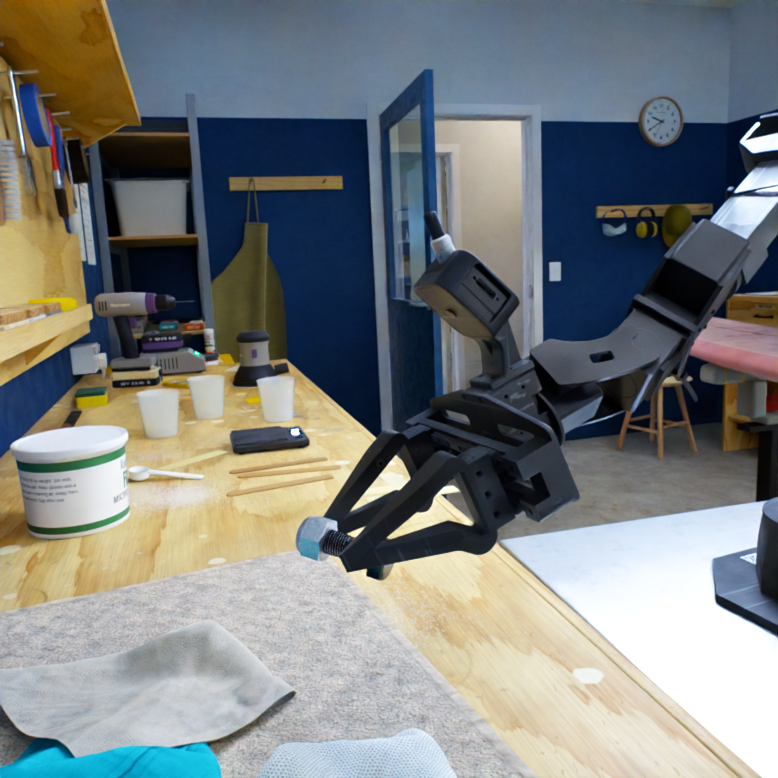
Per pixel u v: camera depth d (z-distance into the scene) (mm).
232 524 821
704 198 4588
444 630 564
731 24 4449
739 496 3403
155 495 941
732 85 4485
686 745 420
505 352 393
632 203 4449
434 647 539
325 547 383
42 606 625
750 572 706
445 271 374
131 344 1868
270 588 641
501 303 382
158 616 599
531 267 4325
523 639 545
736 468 3837
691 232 440
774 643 594
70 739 400
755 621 627
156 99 3611
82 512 799
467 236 5570
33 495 793
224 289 3748
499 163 5554
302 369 4024
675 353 433
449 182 5516
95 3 1134
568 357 411
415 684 485
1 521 867
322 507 865
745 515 881
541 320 4378
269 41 3719
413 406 3689
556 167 4272
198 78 3651
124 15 3515
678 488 3557
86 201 2532
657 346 416
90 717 436
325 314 4014
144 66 3573
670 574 730
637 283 4544
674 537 823
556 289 4391
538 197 4253
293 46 3756
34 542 793
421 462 432
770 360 1685
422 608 601
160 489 967
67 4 1133
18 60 1410
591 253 4421
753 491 3464
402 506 348
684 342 425
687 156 4508
